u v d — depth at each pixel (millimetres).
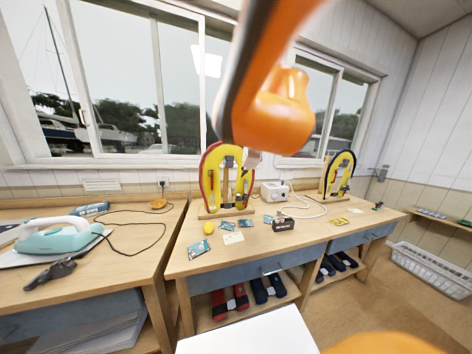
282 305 834
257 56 61
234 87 85
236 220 663
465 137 951
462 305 834
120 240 473
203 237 521
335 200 946
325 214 758
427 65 1123
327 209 828
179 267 380
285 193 917
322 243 579
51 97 33058
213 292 726
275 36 50
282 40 51
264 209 802
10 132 583
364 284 982
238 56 63
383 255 1281
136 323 545
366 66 1073
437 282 995
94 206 645
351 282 997
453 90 997
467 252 943
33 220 367
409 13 949
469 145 936
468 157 941
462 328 715
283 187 902
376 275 1059
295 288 792
